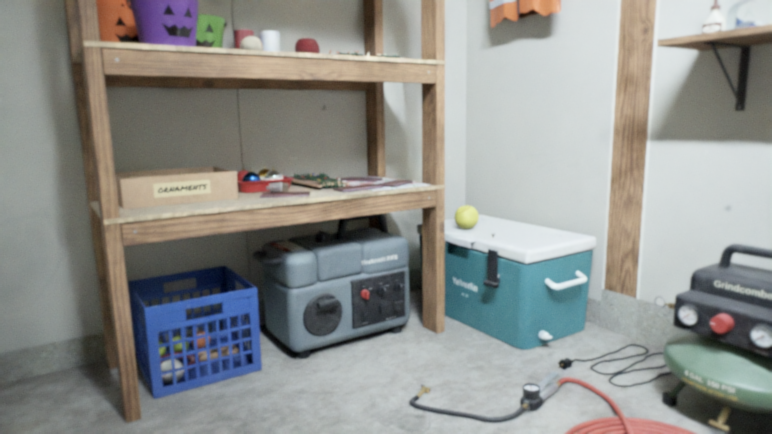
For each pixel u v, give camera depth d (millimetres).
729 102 1590
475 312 2029
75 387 1654
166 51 1371
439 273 1975
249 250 2069
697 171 1689
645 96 1804
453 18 2440
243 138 1995
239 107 1970
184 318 1586
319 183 1880
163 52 1368
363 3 2177
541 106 2175
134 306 1716
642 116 1821
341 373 1712
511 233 2041
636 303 1919
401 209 1843
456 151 2560
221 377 1673
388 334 2018
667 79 1736
